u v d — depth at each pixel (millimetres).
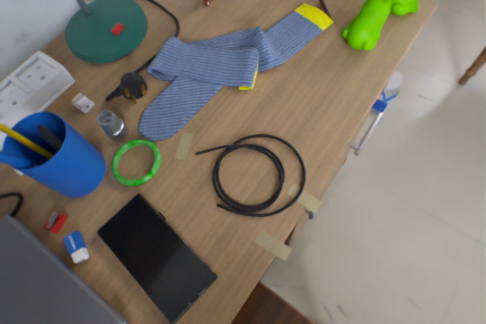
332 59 501
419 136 1252
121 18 543
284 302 633
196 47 521
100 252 401
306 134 448
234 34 534
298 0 563
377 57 495
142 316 366
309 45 517
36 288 367
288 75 494
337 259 1084
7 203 440
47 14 561
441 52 1416
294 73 495
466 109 1286
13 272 377
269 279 1075
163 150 456
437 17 1505
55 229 409
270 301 635
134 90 482
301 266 1084
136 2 595
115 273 388
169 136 461
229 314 359
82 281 377
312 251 1102
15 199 442
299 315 620
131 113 488
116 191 435
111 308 361
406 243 1088
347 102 465
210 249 392
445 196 1145
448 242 1078
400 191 1166
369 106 459
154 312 366
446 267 1046
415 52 1428
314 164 428
